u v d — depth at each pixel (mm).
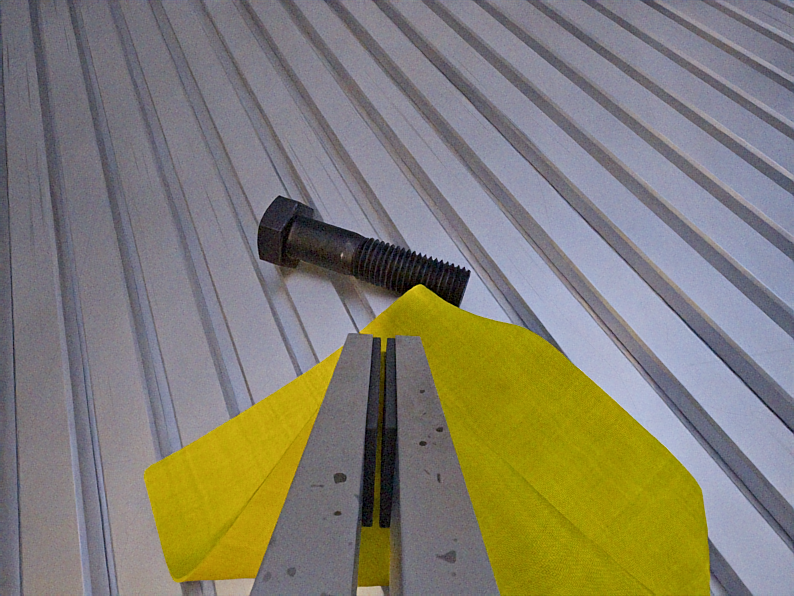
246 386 181
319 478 57
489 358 165
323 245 185
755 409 159
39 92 301
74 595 147
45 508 162
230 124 265
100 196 242
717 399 162
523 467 154
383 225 231
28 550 155
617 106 248
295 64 291
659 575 129
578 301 187
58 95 294
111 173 269
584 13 293
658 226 203
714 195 218
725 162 219
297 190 249
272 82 283
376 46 296
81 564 151
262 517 120
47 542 156
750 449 153
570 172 224
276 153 266
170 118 272
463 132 245
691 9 286
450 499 55
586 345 177
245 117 267
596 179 220
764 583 134
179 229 232
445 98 261
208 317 206
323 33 307
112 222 233
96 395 183
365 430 71
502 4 307
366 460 73
